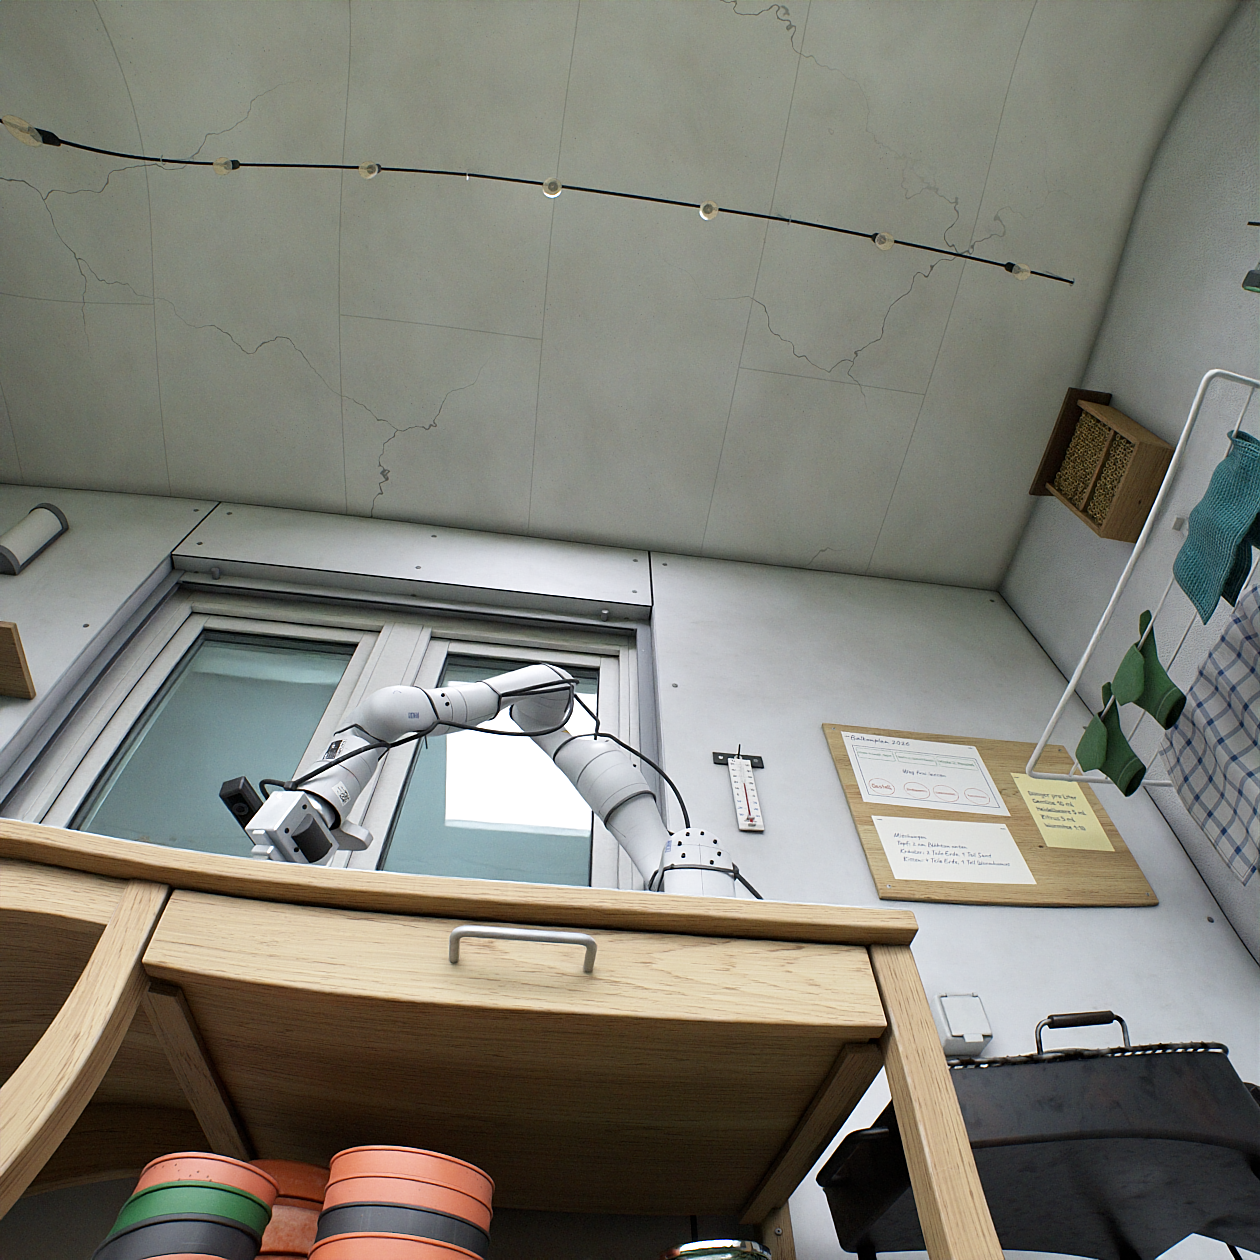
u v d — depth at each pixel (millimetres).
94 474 2144
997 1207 705
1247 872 1169
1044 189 1824
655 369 2056
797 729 1709
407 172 1784
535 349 2020
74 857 594
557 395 2084
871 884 1371
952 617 2253
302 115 1690
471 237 1872
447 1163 511
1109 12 1627
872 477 2234
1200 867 1491
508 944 615
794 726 1717
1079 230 1877
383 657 1878
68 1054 475
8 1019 721
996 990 1214
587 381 2067
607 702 1896
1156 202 1758
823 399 2111
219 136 1698
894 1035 596
